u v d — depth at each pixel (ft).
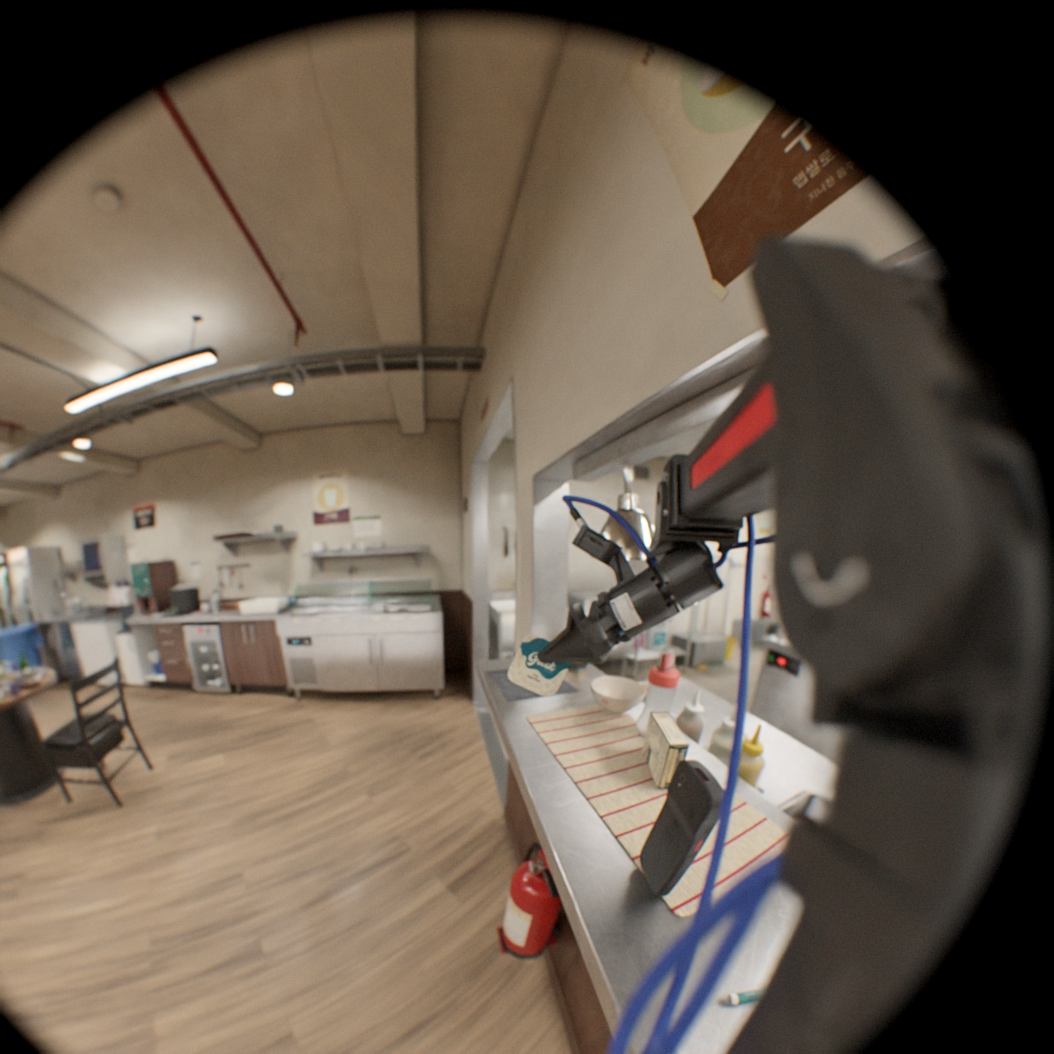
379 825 4.593
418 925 2.914
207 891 2.882
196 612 9.085
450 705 8.934
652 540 1.074
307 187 1.801
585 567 11.100
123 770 4.791
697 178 0.478
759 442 0.281
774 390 0.172
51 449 4.793
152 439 7.574
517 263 2.634
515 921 2.025
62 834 2.774
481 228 2.655
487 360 4.860
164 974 1.642
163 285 2.527
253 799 4.857
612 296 1.286
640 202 0.795
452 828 4.563
